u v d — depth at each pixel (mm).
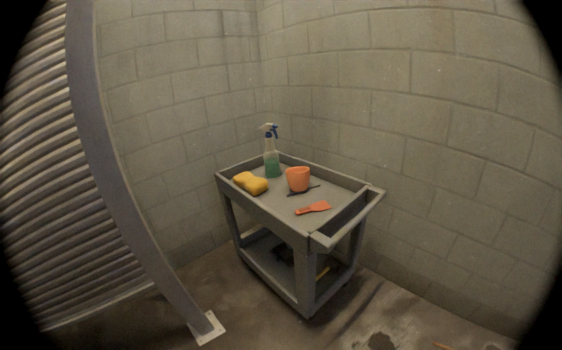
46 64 479
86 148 437
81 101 388
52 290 670
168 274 741
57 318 654
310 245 684
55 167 687
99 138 461
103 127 461
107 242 1004
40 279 595
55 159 678
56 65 536
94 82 399
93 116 429
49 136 623
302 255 726
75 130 739
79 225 846
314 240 655
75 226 827
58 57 524
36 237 602
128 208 578
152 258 677
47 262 663
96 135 451
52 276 682
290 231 726
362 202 897
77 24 284
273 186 1109
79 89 371
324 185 1076
